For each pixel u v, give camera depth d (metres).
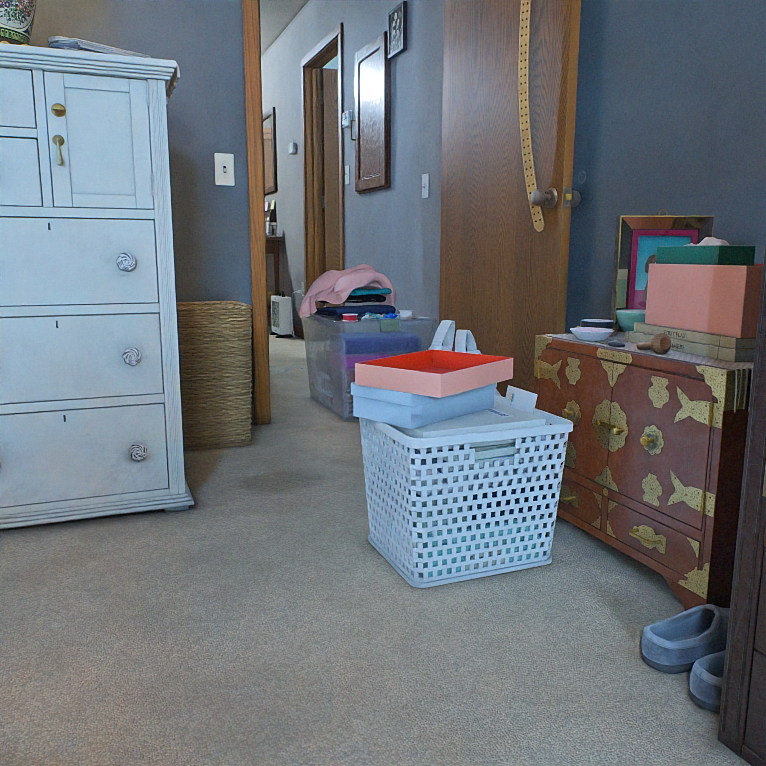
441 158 3.275
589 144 2.302
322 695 1.100
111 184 1.702
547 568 1.546
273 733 1.012
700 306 1.392
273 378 3.886
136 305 1.763
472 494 1.446
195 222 2.621
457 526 1.451
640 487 1.436
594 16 2.240
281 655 1.209
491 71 2.582
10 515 1.730
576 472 1.630
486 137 2.644
